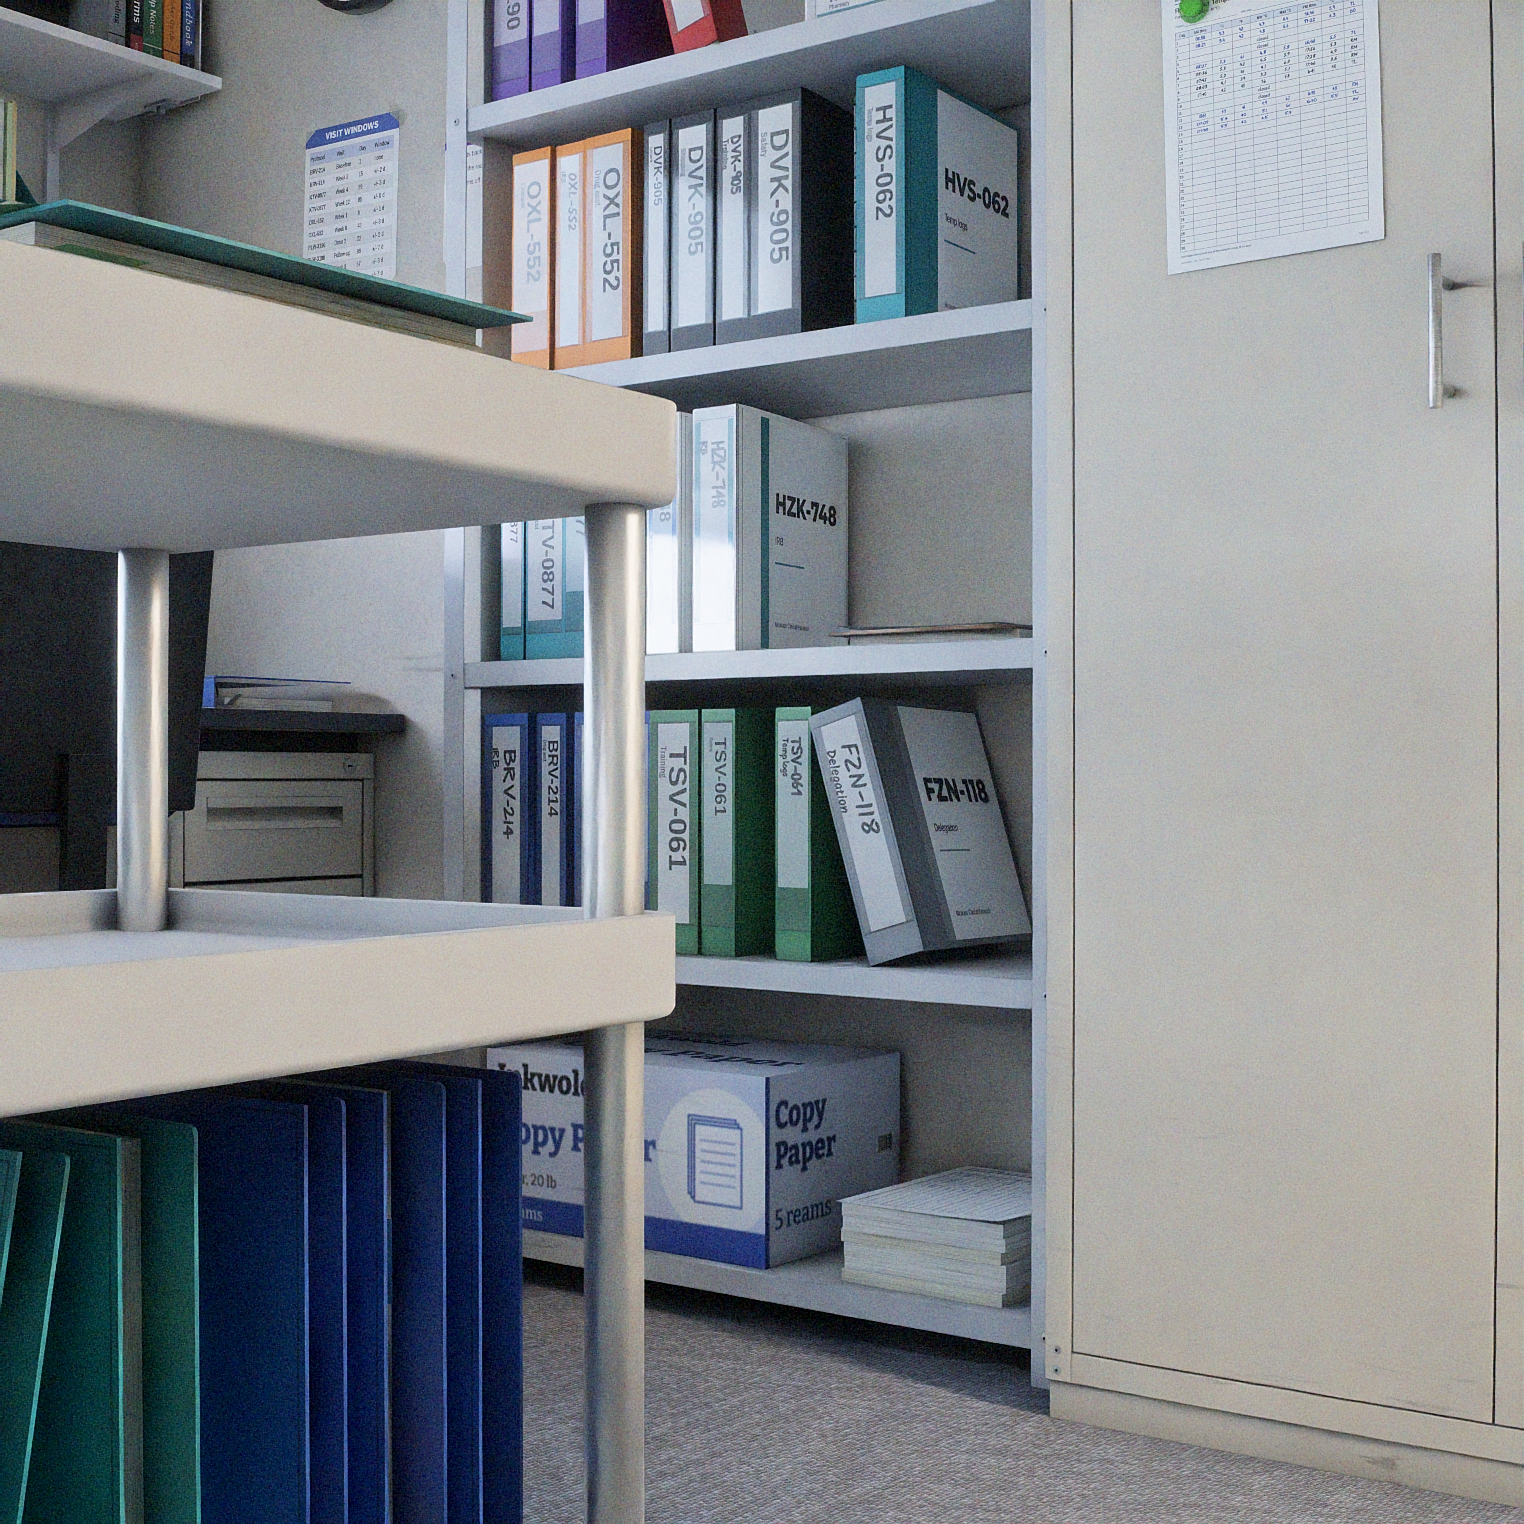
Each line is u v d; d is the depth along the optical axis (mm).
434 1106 1081
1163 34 2034
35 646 2488
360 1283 1050
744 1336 2419
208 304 849
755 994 2855
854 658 2359
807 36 2400
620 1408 1099
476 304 1098
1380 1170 1904
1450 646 1869
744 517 2507
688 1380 2240
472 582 3172
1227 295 1996
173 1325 950
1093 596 2080
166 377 832
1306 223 1947
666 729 2558
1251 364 1982
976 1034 2650
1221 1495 1871
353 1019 916
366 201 3313
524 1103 2675
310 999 896
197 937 1268
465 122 2718
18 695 2475
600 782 1101
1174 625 2028
